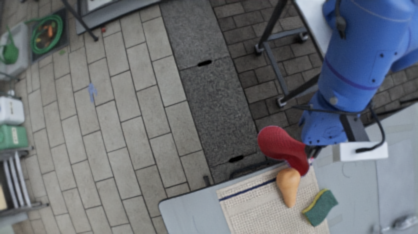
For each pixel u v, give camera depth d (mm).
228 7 1513
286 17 1517
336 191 683
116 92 1450
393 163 690
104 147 1418
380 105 1470
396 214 673
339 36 273
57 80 1453
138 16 1500
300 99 1463
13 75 1421
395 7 188
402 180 685
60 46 1477
